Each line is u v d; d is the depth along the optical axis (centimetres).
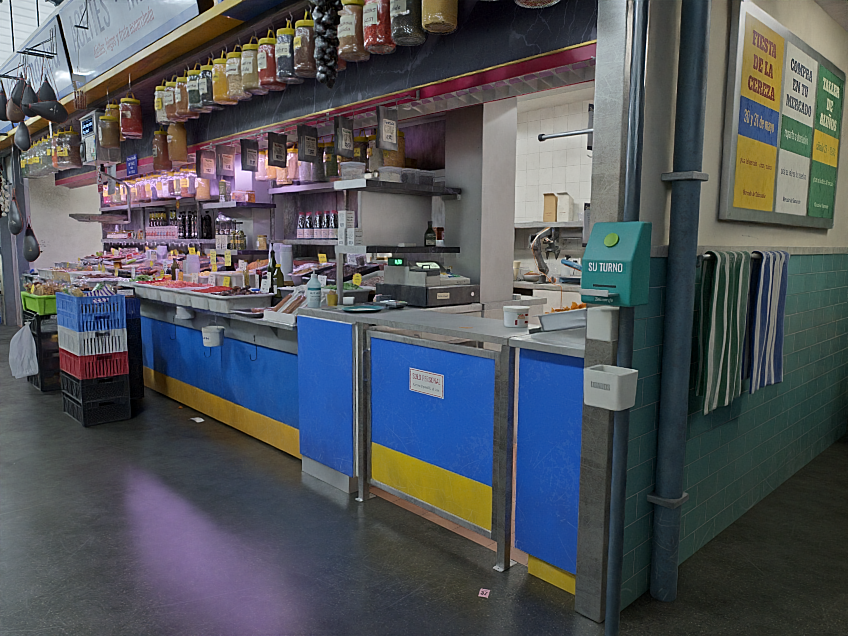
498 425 234.2
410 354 268.6
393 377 278.2
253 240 526.5
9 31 1385.0
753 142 247.2
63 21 479.4
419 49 310.7
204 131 492.5
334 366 304.8
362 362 286.9
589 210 208.0
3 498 297.6
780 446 316.7
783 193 277.3
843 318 381.4
